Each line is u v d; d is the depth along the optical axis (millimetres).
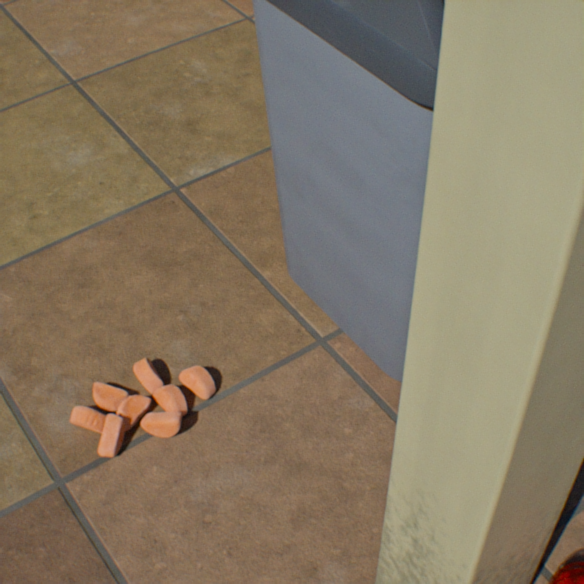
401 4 612
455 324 476
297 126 838
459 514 565
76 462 865
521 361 440
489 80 372
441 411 529
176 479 853
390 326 875
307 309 1003
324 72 749
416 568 662
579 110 337
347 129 763
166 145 1208
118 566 790
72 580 778
